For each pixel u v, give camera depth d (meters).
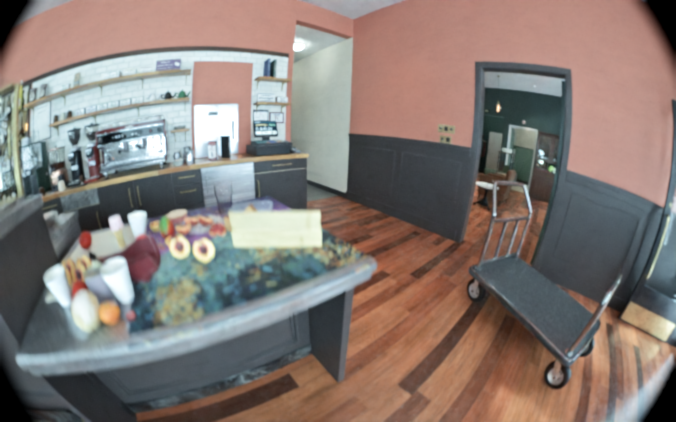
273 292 0.521
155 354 0.321
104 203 1.340
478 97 1.969
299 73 4.597
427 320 1.389
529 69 1.414
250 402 0.785
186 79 1.952
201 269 0.573
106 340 0.251
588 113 1.048
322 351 1.009
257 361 0.911
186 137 2.204
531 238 2.591
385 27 2.625
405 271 1.983
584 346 0.567
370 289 1.741
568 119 1.244
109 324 0.293
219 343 0.755
